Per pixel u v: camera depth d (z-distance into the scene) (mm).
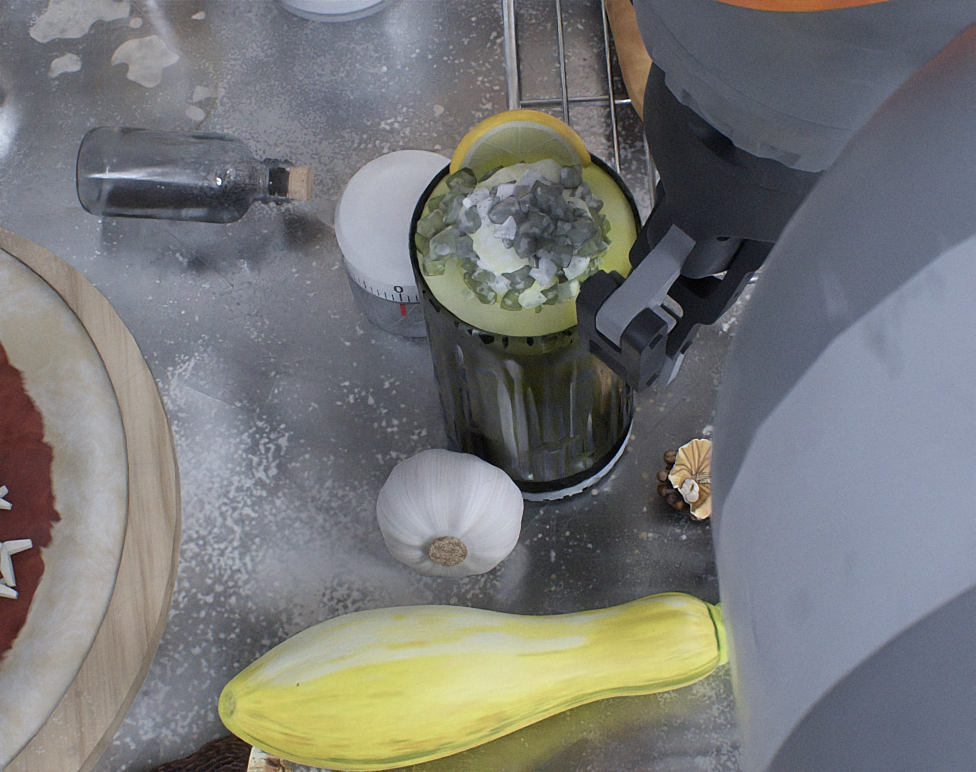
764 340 177
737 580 178
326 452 693
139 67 781
